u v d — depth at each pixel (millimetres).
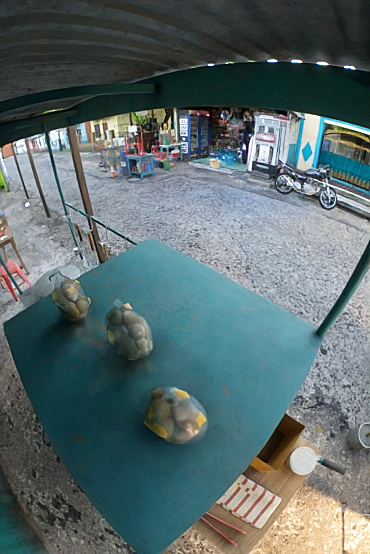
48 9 138
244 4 168
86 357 441
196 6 192
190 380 400
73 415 343
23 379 390
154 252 730
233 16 203
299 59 332
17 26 151
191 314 526
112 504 226
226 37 295
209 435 318
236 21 217
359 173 5057
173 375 409
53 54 328
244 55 402
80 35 256
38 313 538
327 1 100
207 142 8750
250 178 6072
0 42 175
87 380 400
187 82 569
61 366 422
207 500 233
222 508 557
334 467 587
